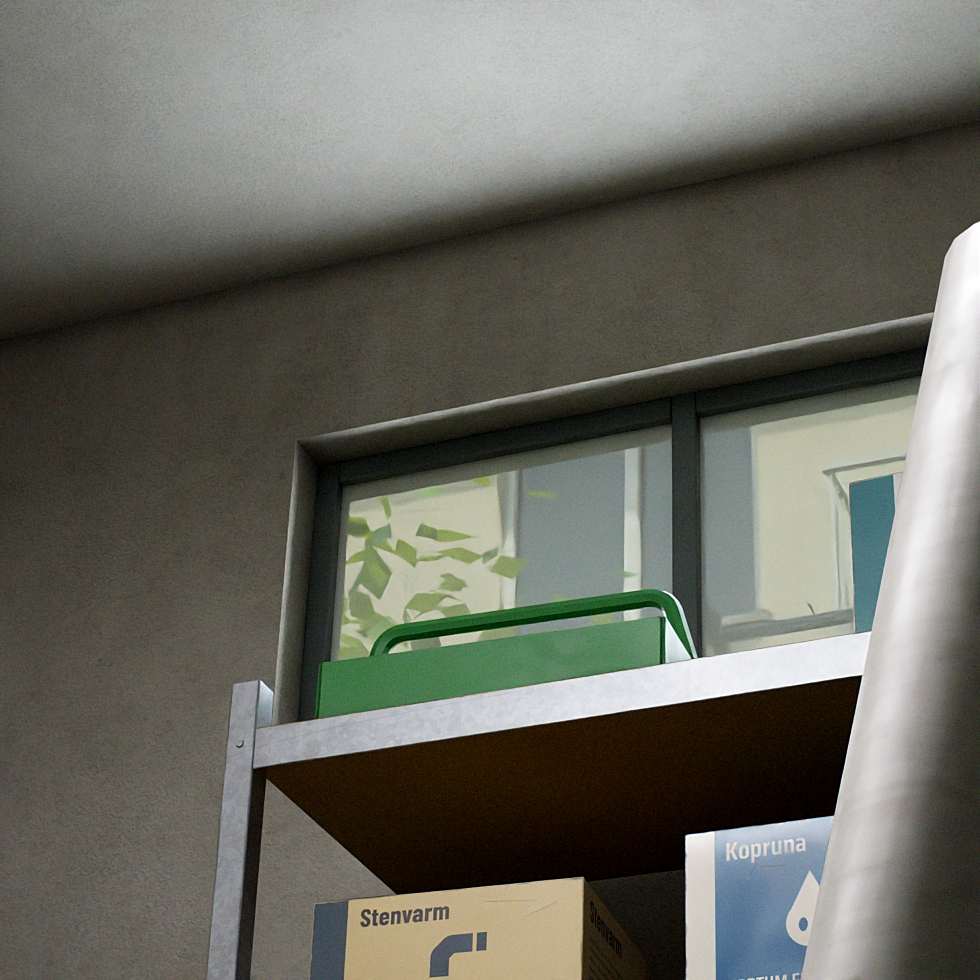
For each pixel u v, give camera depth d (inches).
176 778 136.39
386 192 144.76
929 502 10.31
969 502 10.20
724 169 142.01
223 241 149.12
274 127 140.20
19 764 141.02
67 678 142.76
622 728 108.70
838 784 112.71
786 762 110.99
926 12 130.60
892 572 10.28
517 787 114.00
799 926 101.89
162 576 143.80
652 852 119.57
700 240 140.95
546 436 141.87
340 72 136.15
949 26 131.43
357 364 146.07
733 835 105.01
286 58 135.32
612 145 140.58
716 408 138.46
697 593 133.02
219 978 105.47
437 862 121.37
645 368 138.00
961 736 9.60
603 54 134.26
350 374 145.90
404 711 108.60
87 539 147.37
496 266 145.72
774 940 101.99
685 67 134.91
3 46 135.11
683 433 138.35
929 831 9.39
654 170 142.30
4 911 136.38
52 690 142.75
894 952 9.14
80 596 145.41
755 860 104.07
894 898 9.27
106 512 147.85
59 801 138.66
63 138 141.52
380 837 119.14
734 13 131.22
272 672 137.46
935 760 9.55
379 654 118.61
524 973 104.52
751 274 138.42
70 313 155.74
